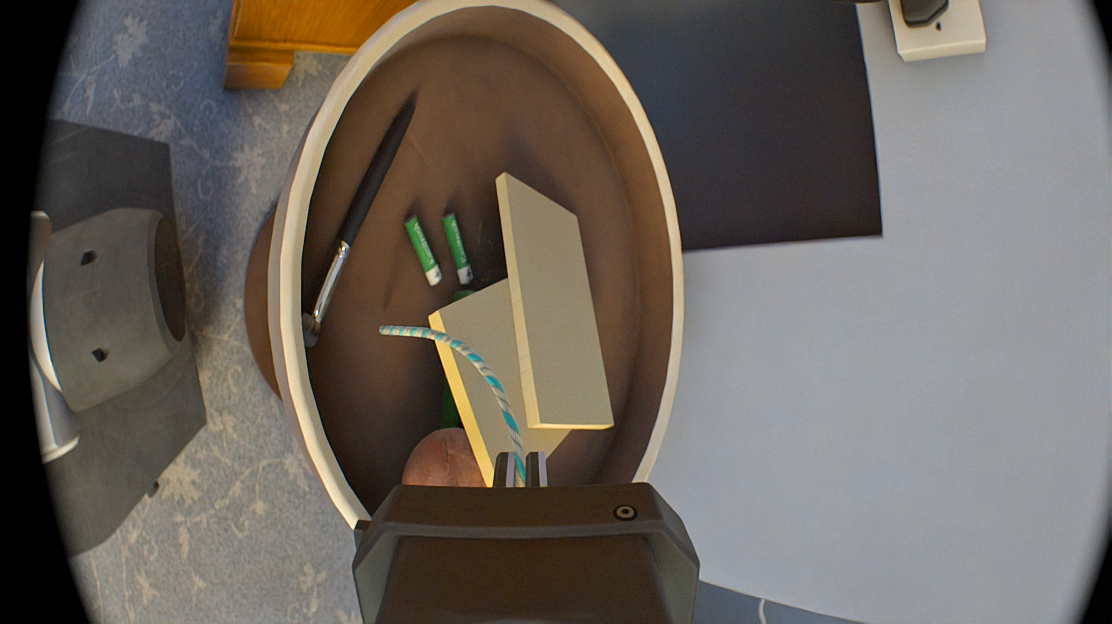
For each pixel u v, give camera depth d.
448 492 0.168
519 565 0.141
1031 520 0.289
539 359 0.360
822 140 0.735
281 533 0.716
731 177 0.863
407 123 0.353
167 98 0.573
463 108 0.399
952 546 0.351
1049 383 0.283
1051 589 0.261
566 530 0.154
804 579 0.469
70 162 0.352
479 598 0.127
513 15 0.389
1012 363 0.312
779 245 0.482
